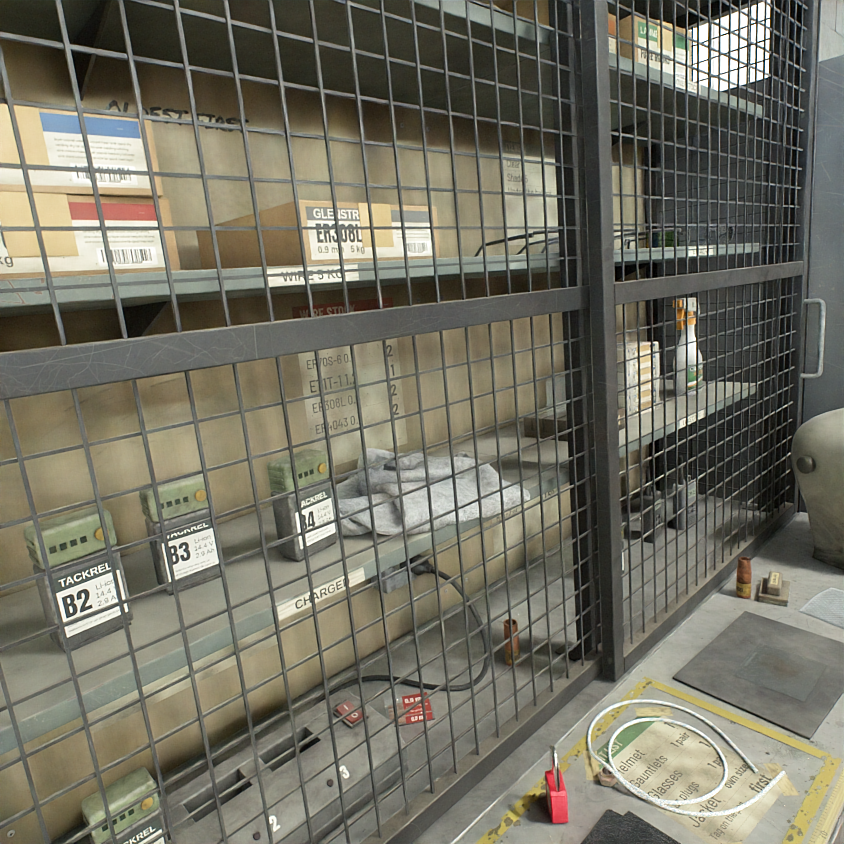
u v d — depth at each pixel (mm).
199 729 872
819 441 1187
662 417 1221
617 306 1536
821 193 1359
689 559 1316
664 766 773
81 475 736
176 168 777
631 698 903
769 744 793
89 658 543
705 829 681
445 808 723
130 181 499
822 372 1432
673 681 932
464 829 706
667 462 1770
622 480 1638
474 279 1171
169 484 638
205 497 655
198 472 489
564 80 803
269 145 860
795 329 1379
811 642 986
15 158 448
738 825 682
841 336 1389
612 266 808
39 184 460
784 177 1357
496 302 699
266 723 556
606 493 864
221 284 485
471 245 1157
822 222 1369
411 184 1043
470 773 750
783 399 1456
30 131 452
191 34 679
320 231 624
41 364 399
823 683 889
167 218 530
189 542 652
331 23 686
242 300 855
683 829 685
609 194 787
